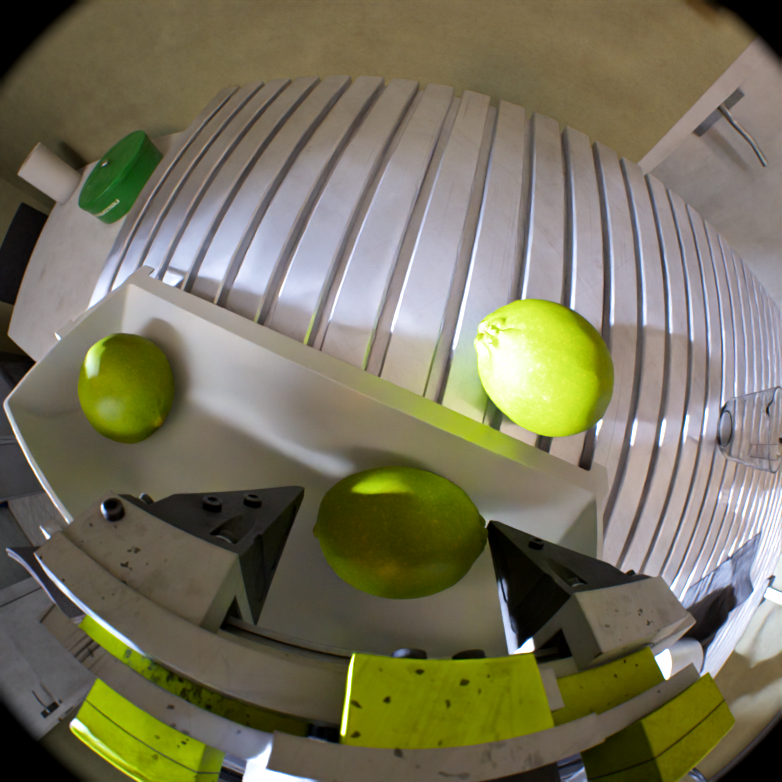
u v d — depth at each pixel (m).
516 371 0.106
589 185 0.169
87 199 0.258
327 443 0.146
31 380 0.077
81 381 0.093
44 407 0.091
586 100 0.213
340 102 0.171
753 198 0.183
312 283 0.159
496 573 0.098
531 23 0.126
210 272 0.159
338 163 0.167
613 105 0.196
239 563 0.052
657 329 0.162
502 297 0.161
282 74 0.269
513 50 0.180
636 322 0.162
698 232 0.172
